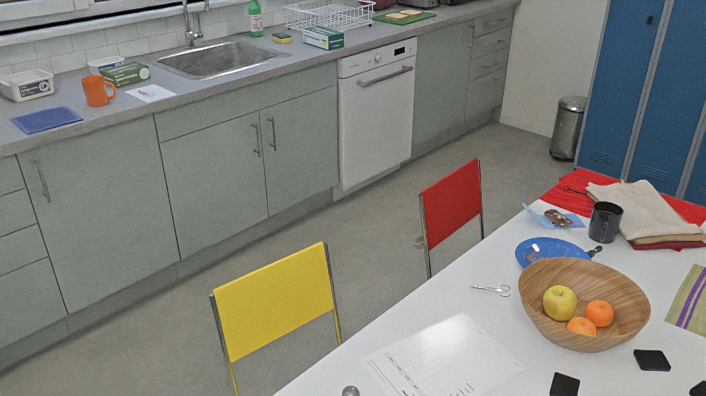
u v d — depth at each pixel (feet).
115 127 6.973
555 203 5.994
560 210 5.877
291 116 9.026
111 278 7.656
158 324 7.945
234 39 9.662
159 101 7.135
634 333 3.944
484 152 12.711
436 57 11.321
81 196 6.959
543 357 4.113
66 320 7.624
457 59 11.886
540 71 12.995
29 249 6.720
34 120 6.543
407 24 10.563
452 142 13.184
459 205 6.392
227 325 4.619
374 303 8.306
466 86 12.502
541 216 5.770
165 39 9.086
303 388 3.876
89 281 7.433
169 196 7.880
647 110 10.082
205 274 8.920
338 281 8.753
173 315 8.104
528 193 11.099
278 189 9.370
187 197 8.104
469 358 4.102
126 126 7.072
